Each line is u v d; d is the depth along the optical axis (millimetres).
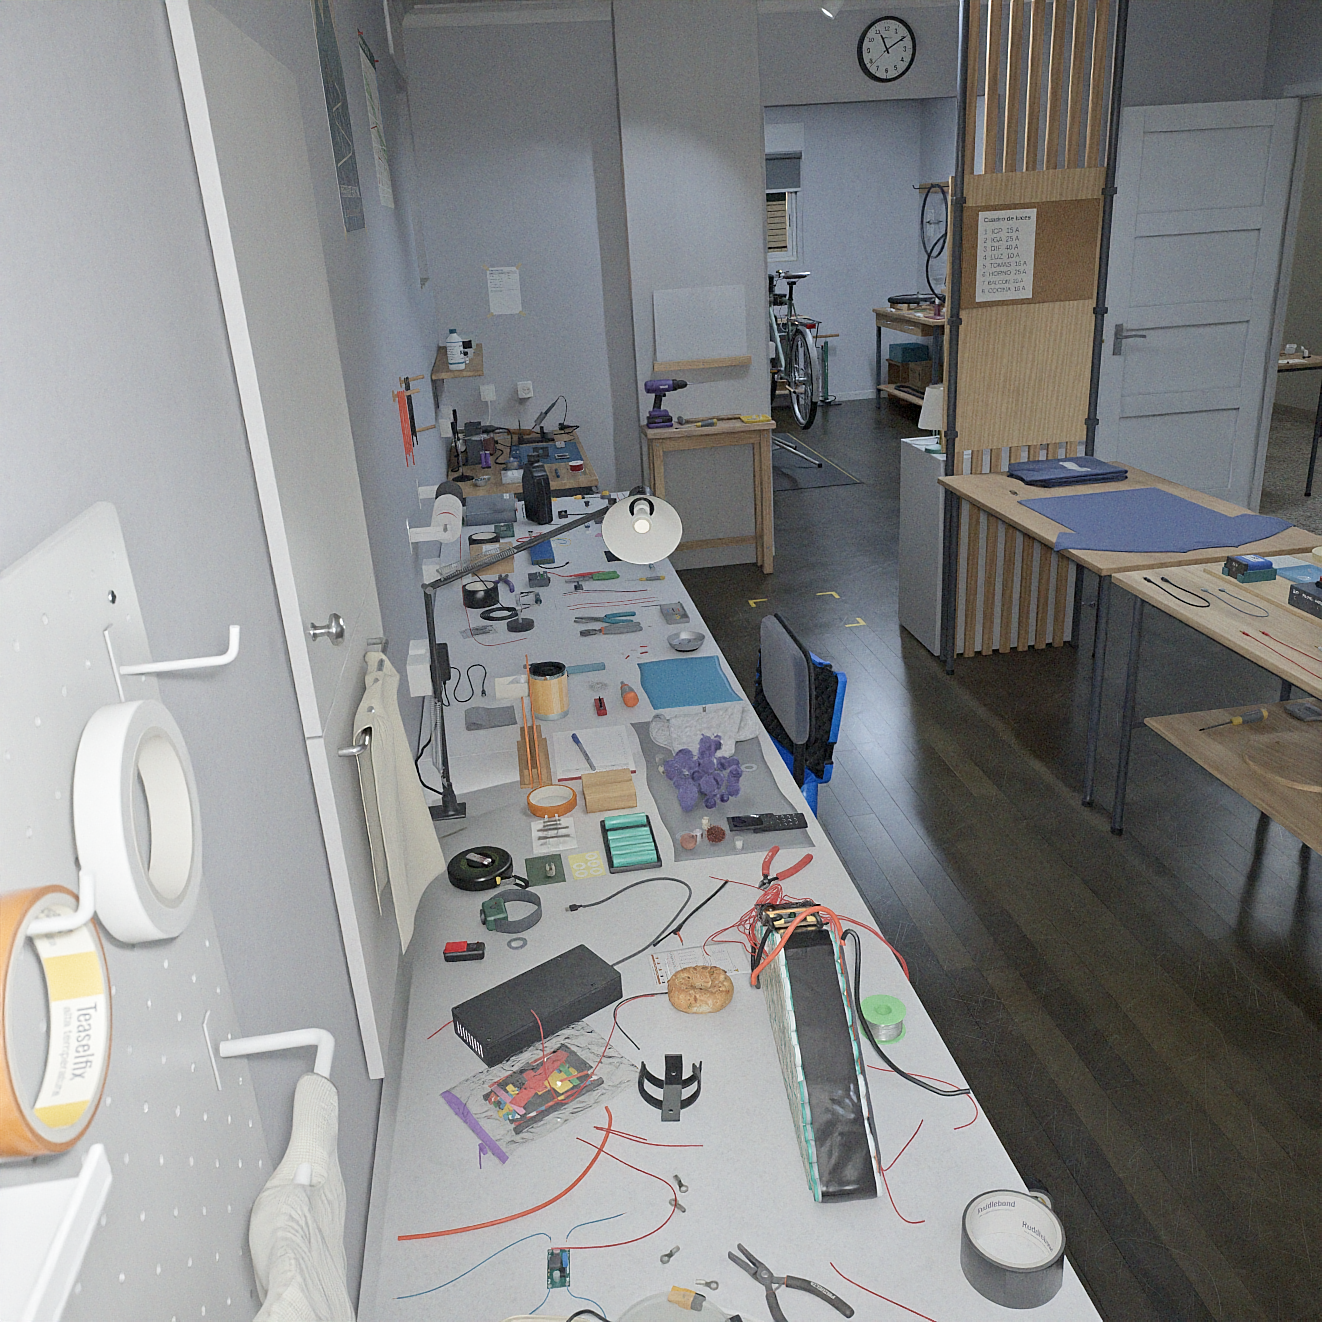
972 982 2692
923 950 2817
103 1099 534
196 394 917
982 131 8711
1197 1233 2016
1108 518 3537
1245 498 6063
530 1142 1316
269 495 1089
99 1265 510
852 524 6551
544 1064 1396
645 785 2119
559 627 2965
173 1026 641
